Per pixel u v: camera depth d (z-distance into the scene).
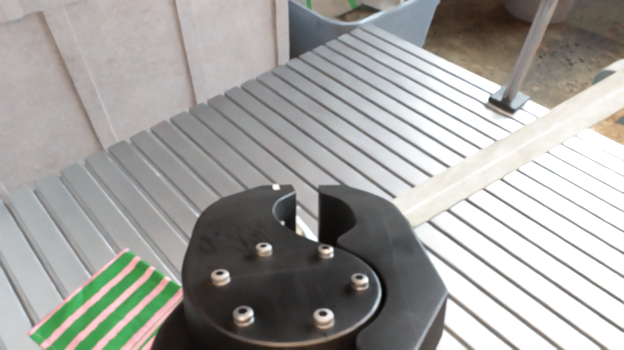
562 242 0.653
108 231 0.644
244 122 0.825
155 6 1.273
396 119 0.844
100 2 1.178
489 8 2.870
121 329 0.539
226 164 0.747
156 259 0.614
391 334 0.084
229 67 1.562
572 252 0.641
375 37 1.059
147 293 0.573
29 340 0.530
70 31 1.170
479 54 2.469
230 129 0.810
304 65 0.966
